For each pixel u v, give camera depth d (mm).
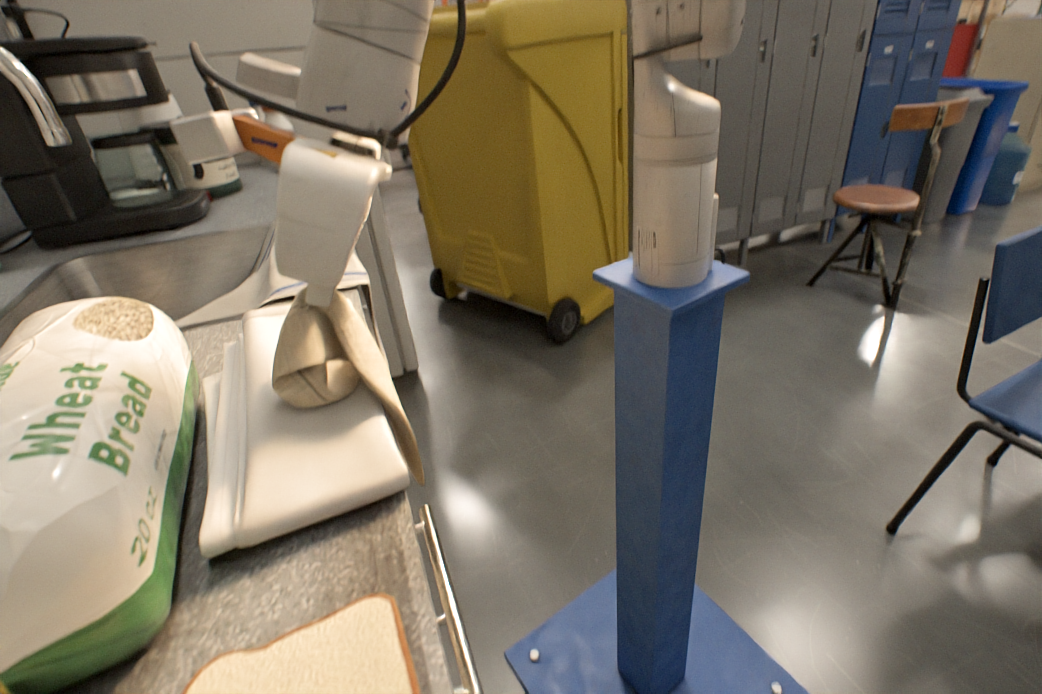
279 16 1456
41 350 359
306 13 1477
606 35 1957
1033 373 1193
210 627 310
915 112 1978
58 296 843
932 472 1221
